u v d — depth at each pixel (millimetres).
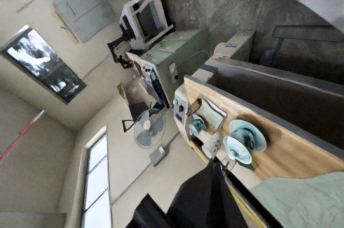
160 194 832
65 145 1897
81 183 1398
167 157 1006
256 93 455
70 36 1597
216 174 93
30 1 1166
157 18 1380
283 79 315
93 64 2027
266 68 369
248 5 666
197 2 982
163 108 1468
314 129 313
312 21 459
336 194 149
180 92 623
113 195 998
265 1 579
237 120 280
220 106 337
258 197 376
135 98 2023
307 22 476
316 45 490
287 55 632
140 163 1094
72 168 1594
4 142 1056
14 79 1375
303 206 233
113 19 1864
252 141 238
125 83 2654
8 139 1109
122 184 1032
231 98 279
